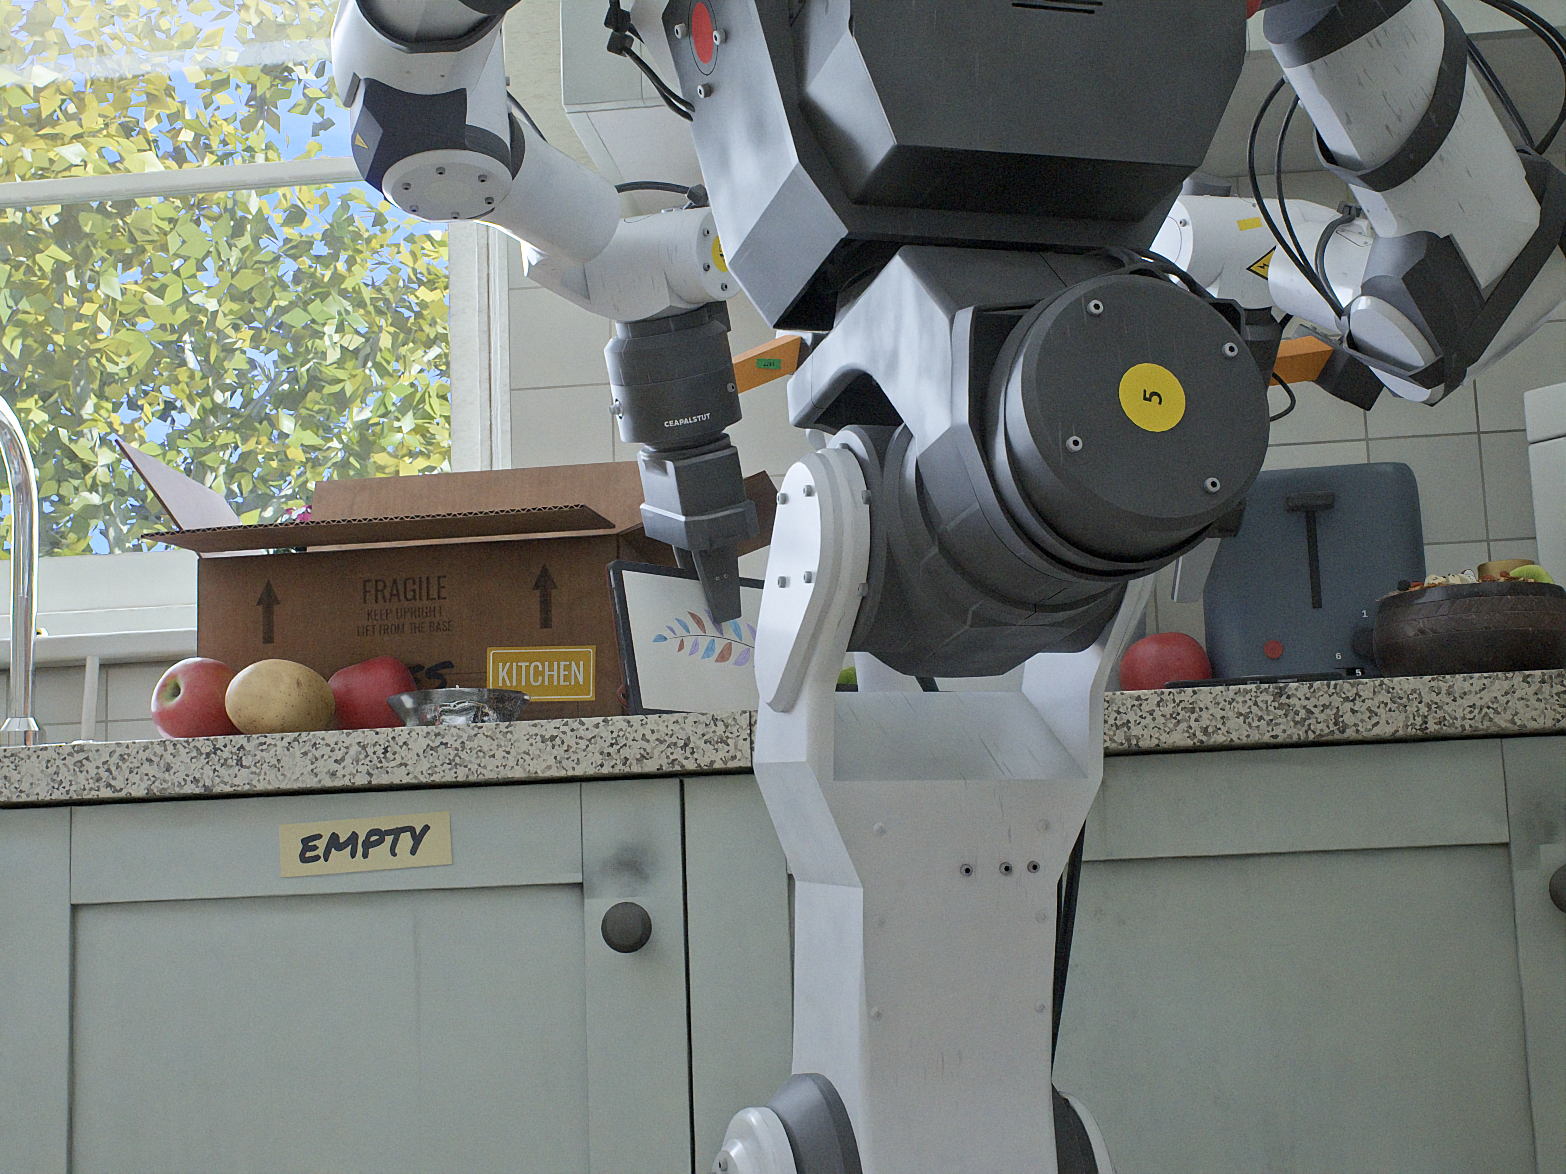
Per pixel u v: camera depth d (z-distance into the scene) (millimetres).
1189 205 1628
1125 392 983
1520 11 1291
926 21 1069
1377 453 2186
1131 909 1574
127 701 2291
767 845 1601
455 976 1620
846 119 1095
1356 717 1548
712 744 1596
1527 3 1916
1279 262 1587
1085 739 1204
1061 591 1059
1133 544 992
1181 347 997
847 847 1163
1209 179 1704
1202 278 1639
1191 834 1569
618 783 1620
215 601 1827
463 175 1423
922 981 1175
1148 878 1576
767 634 1193
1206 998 1559
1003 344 1011
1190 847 1568
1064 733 1229
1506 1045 1532
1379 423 2190
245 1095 1625
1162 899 1572
